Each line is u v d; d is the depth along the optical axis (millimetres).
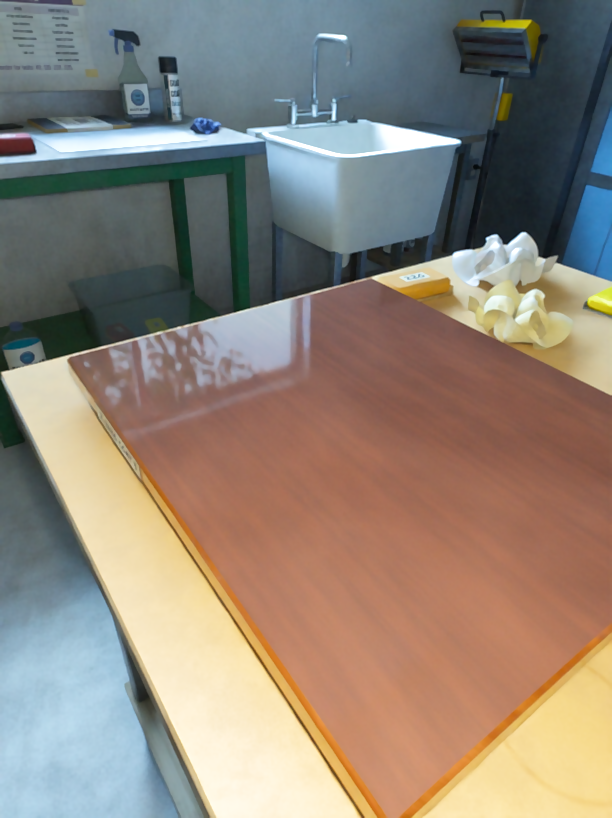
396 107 2841
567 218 3058
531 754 324
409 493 439
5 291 2191
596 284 918
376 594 361
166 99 2042
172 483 442
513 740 330
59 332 2195
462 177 2776
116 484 499
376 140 2333
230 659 366
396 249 2754
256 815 296
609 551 396
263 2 2233
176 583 413
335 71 2552
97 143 1686
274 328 670
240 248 2025
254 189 2598
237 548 389
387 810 264
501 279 853
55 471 511
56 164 1509
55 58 1929
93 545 441
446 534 405
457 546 396
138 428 500
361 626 341
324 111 2224
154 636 378
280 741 326
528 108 3060
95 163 1563
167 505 426
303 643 331
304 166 1925
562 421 525
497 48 2641
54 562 1486
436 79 2903
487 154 2955
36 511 1636
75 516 466
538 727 337
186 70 2186
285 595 358
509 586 369
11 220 2086
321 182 1879
